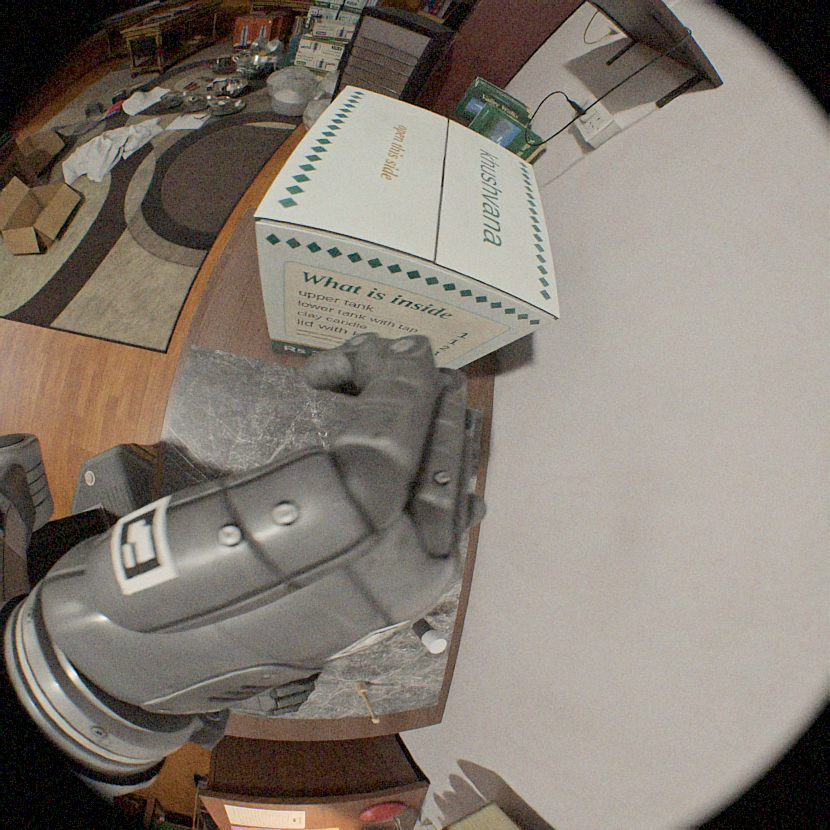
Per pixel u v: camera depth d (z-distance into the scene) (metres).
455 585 0.508
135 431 0.805
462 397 0.087
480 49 0.622
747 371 0.179
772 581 0.104
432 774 0.381
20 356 0.484
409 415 0.052
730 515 0.174
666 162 0.246
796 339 0.121
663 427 0.276
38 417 0.546
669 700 0.136
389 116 0.224
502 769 0.254
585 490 0.368
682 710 0.114
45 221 0.418
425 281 0.235
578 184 0.441
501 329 0.305
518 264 0.252
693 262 0.239
